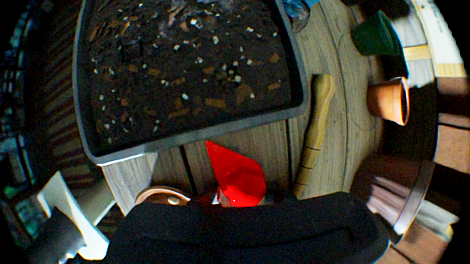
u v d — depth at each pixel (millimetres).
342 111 175
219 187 153
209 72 92
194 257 59
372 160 184
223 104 97
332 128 175
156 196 144
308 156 157
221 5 88
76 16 510
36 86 514
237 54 92
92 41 69
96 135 89
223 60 91
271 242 64
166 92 95
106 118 88
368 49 139
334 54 157
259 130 156
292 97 113
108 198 422
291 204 93
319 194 194
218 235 66
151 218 86
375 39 111
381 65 184
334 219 68
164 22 82
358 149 197
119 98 90
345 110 176
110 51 79
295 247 59
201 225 82
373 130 202
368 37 121
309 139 155
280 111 98
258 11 93
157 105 97
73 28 546
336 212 73
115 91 84
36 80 501
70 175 813
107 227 972
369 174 173
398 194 99
